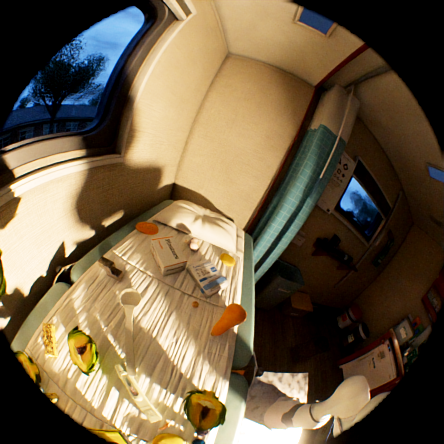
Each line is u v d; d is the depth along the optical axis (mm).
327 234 1014
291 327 1164
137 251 425
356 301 1280
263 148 750
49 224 172
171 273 410
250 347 290
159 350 212
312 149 556
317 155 558
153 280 367
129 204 569
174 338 252
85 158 215
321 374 586
